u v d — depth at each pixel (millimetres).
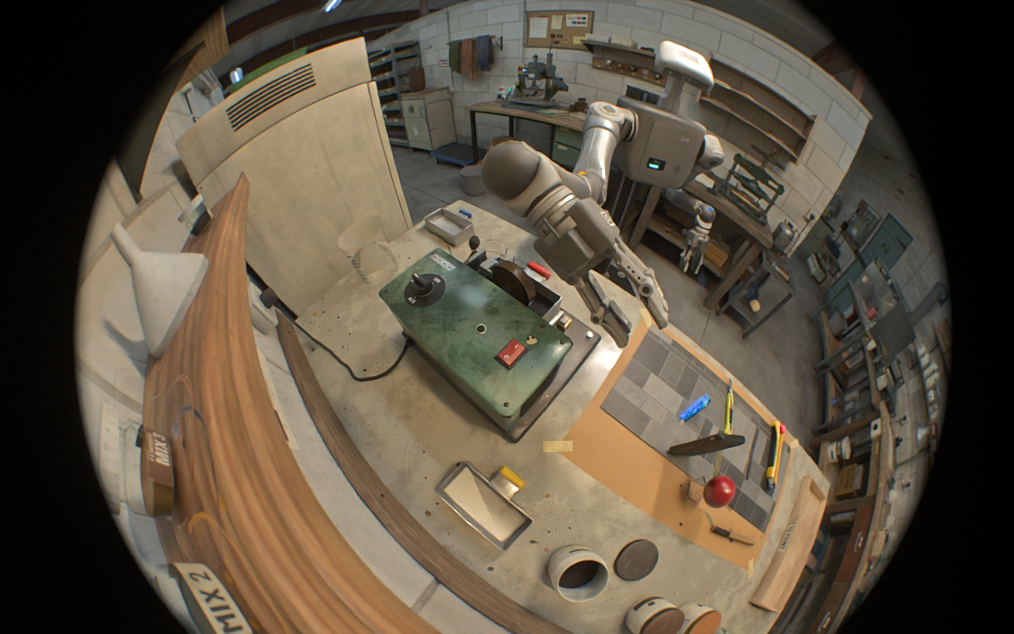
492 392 270
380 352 472
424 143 2704
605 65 1167
